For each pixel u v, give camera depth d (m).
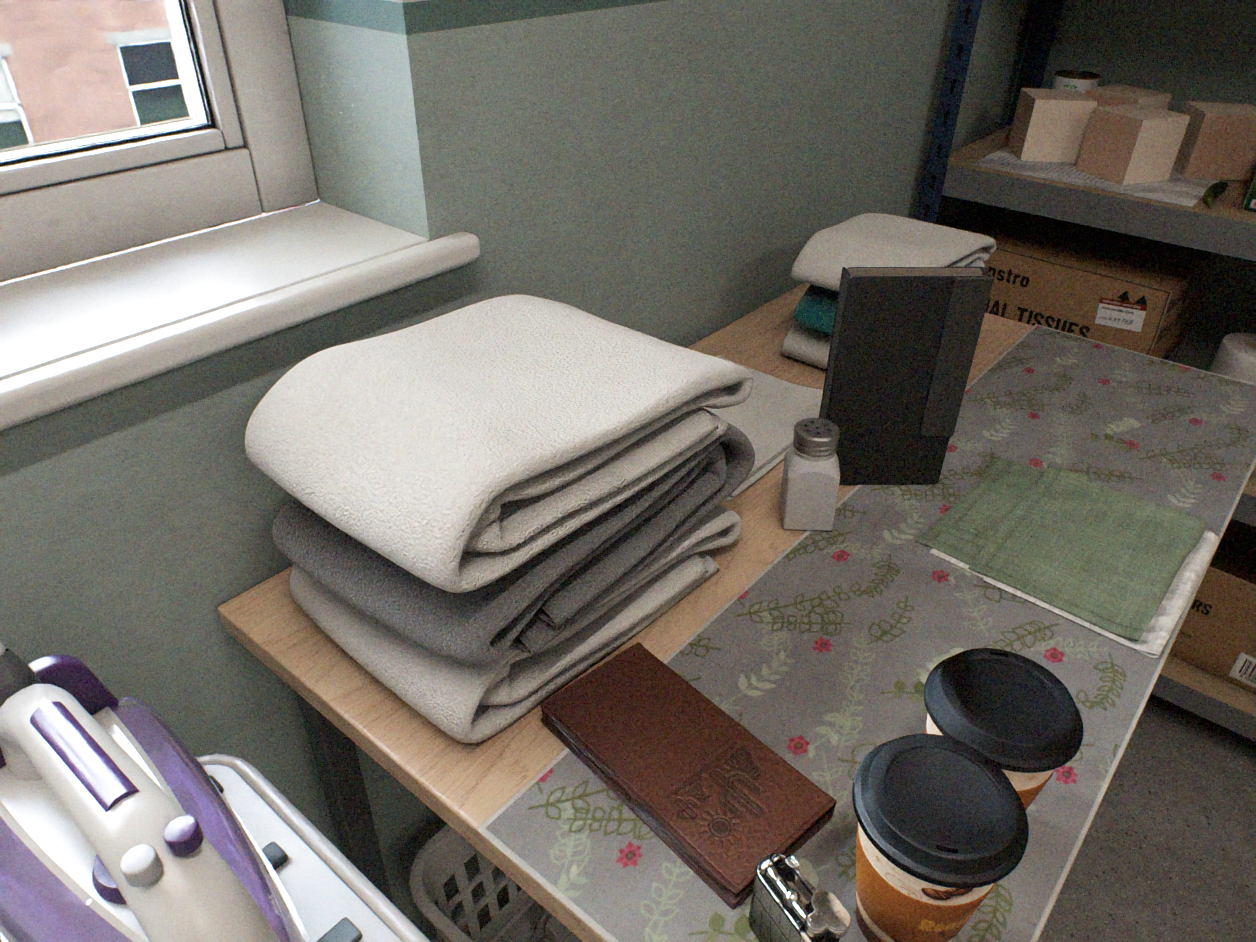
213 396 0.670
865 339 0.783
